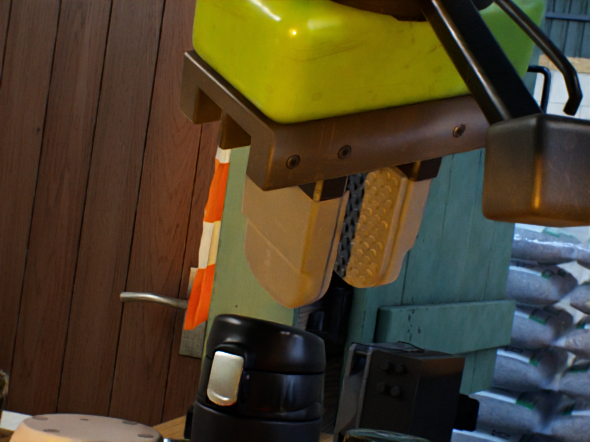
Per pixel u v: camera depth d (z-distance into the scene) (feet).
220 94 1.129
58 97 6.866
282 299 1.277
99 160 6.775
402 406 3.692
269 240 1.267
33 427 1.973
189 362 6.575
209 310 4.404
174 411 6.597
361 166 1.148
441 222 4.965
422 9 1.034
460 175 5.103
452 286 5.210
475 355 5.680
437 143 1.190
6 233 6.954
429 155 1.193
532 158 0.871
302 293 1.246
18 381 6.908
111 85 6.761
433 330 4.876
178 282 6.606
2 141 6.976
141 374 6.664
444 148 1.200
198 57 1.170
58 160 6.857
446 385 3.884
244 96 1.103
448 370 3.877
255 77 1.067
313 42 1.024
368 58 1.070
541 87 31.049
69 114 6.842
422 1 1.039
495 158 0.917
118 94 6.746
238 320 1.943
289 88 1.044
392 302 4.579
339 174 1.137
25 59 6.940
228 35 1.093
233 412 1.916
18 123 6.945
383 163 1.162
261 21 1.041
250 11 1.054
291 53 1.026
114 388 6.715
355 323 4.354
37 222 6.892
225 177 4.753
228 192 4.331
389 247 1.278
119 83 6.746
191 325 4.744
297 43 1.021
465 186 5.184
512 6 0.939
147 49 6.696
